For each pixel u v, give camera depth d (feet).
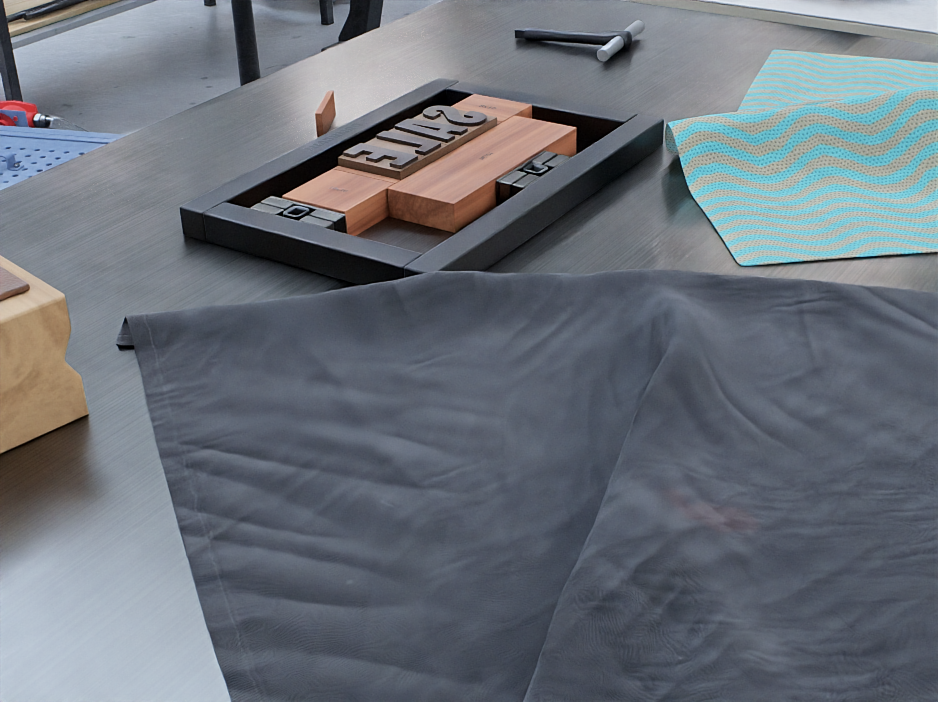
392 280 2.056
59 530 1.571
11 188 2.502
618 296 1.997
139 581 1.485
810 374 1.815
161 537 1.554
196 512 1.588
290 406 1.788
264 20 14.174
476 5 3.493
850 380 1.798
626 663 1.320
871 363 1.831
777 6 3.403
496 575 1.469
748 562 1.459
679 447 1.609
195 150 2.640
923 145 2.348
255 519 1.572
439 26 3.334
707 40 3.165
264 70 12.668
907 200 2.309
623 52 3.102
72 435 1.750
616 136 2.480
